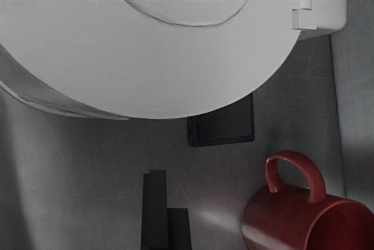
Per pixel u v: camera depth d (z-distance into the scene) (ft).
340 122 1.708
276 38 0.732
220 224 1.551
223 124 1.484
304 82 1.655
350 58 1.613
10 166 1.293
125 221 1.425
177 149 1.481
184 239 0.465
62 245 1.356
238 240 1.580
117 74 0.638
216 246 1.549
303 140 1.664
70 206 1.360
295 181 1.658
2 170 1.285
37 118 1.315
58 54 0.607
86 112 0.761
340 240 1.536
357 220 1.457
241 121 1.508
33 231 1.323
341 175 1.736
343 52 1.637
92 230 1.388
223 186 1.549
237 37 0.706
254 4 0.715
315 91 1.675
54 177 1.339
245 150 1.575
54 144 1.335
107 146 1.394
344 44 1.627
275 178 1.553
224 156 1.546
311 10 0.747
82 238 1.377
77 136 1.359
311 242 1.643
